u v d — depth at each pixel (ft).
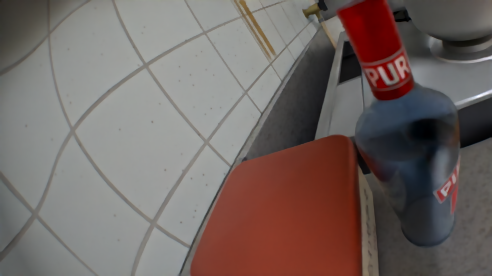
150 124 0.438
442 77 0.777
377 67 0.173
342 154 0.386
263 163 0.487
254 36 1.071
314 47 1.814
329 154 0.404
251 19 1.085
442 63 0.856
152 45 0.493
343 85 1.172
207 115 0.645
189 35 0.651
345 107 0.968
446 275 0.262
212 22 0.785
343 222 0.263
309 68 1.533
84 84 0.252
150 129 0.434
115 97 0.349
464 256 0.274
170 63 0.551
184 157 0.511
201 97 0.642
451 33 0.695
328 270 0.207
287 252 0.254
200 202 0.500
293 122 1.070
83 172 0.195
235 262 0.265
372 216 0.417
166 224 0.371
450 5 0.607
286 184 0.387
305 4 2.228
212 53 0.747
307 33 1.936
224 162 0.646
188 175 0.501
